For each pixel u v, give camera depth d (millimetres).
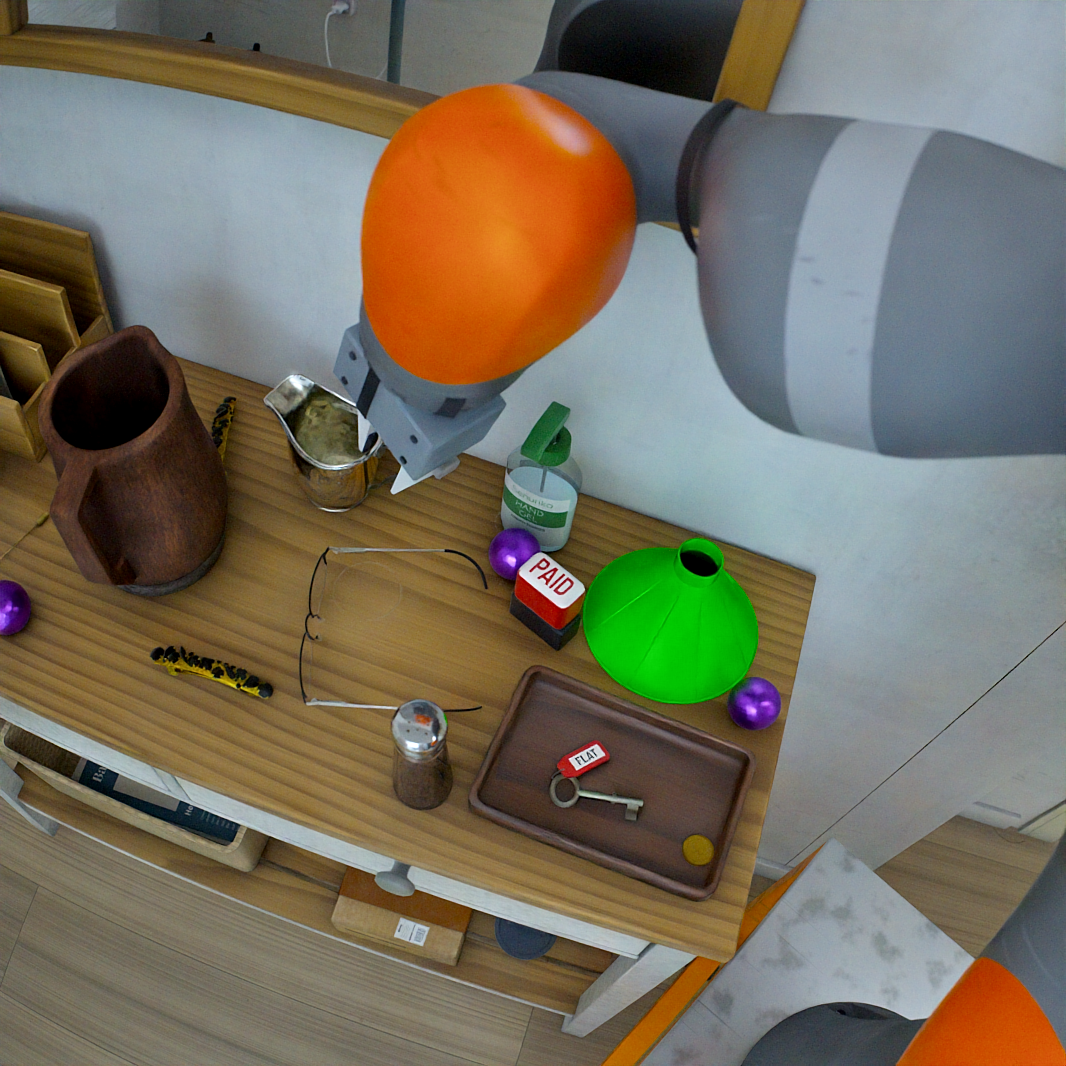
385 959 1322
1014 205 311
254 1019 1220
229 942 1264
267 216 641
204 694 647
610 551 808
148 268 705
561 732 706
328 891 1194
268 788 628
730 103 398
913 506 760
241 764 630
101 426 620
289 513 741
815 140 330
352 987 1287
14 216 633
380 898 1145
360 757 659
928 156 316
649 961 781
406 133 362
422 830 646
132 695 629
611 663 746
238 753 633
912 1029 663
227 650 668
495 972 1204
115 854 1270
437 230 364
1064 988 394
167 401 619
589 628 759
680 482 799
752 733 757
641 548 818
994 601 837
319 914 1175
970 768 1107
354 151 582
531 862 656
